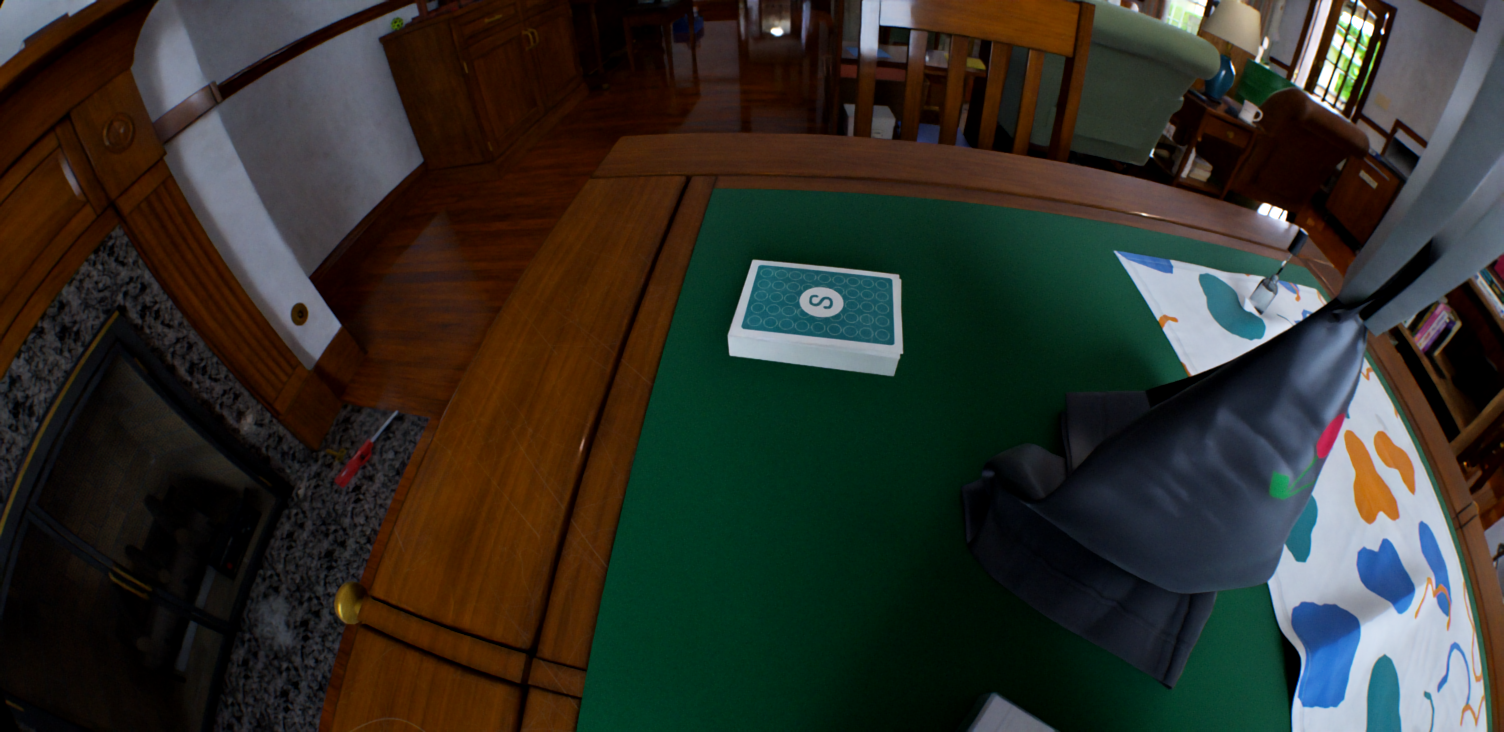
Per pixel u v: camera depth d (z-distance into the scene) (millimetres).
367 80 1488
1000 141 2171
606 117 2511
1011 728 123
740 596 177
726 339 271
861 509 201
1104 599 157
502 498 203
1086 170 434
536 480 211
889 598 174
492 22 1730
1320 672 98
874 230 341
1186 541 122
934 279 304
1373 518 145
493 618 165
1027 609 165
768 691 151
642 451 223
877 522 197
